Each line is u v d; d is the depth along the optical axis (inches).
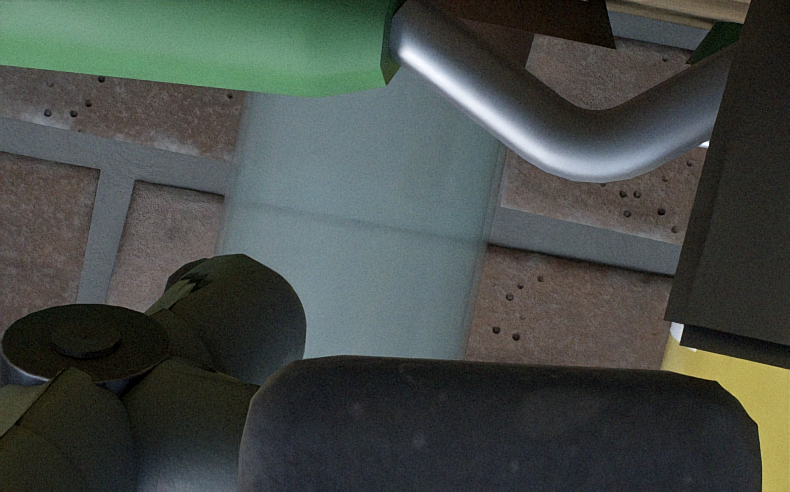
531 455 2.91
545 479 2.90
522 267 27.55
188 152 27.45
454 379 2.95
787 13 9.21
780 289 8.28
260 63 10.03
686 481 2.91
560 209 27.55
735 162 8.58
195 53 10.06
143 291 27.58
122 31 10.08
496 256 27.54
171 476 7.99
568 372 2.98
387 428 2.91
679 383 2.98
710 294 8.29
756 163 8.58
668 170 27.49
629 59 27.34
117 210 27.59
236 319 8.70
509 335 27.63
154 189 27.49
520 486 2.90
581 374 2.98
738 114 8.74
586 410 2.93
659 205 27.53
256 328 8.75
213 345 8.57
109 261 27.65
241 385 8.07
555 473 2.90
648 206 27.54
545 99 9.99
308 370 2.97
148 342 8.30
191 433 7.97
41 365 8.10
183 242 27.52
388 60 10.17
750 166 8.57
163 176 27.55
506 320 27.61
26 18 10.13
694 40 27.40
